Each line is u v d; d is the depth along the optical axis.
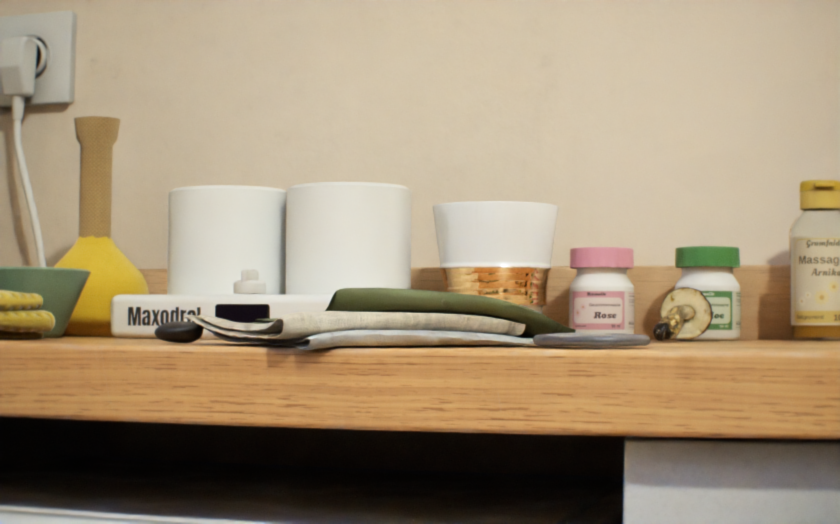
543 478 0.924
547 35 1.090
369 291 0.678
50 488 0.840
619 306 0.984
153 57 1.188
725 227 1.045
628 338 0.666
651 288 1.040
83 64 1.207
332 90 1.140
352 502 0.798
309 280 0.964
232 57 1.166
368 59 1.132
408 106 1.120
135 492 0.830
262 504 0.785
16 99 1.189
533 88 1.092
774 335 1.013
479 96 1.104
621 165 1.070
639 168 1.066
